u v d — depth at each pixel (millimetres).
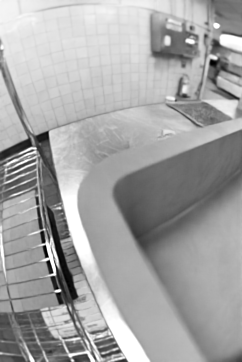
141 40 1338
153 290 56
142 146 122
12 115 1504
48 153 1790
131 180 109
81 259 181
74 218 223
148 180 118
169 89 2155
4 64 199
